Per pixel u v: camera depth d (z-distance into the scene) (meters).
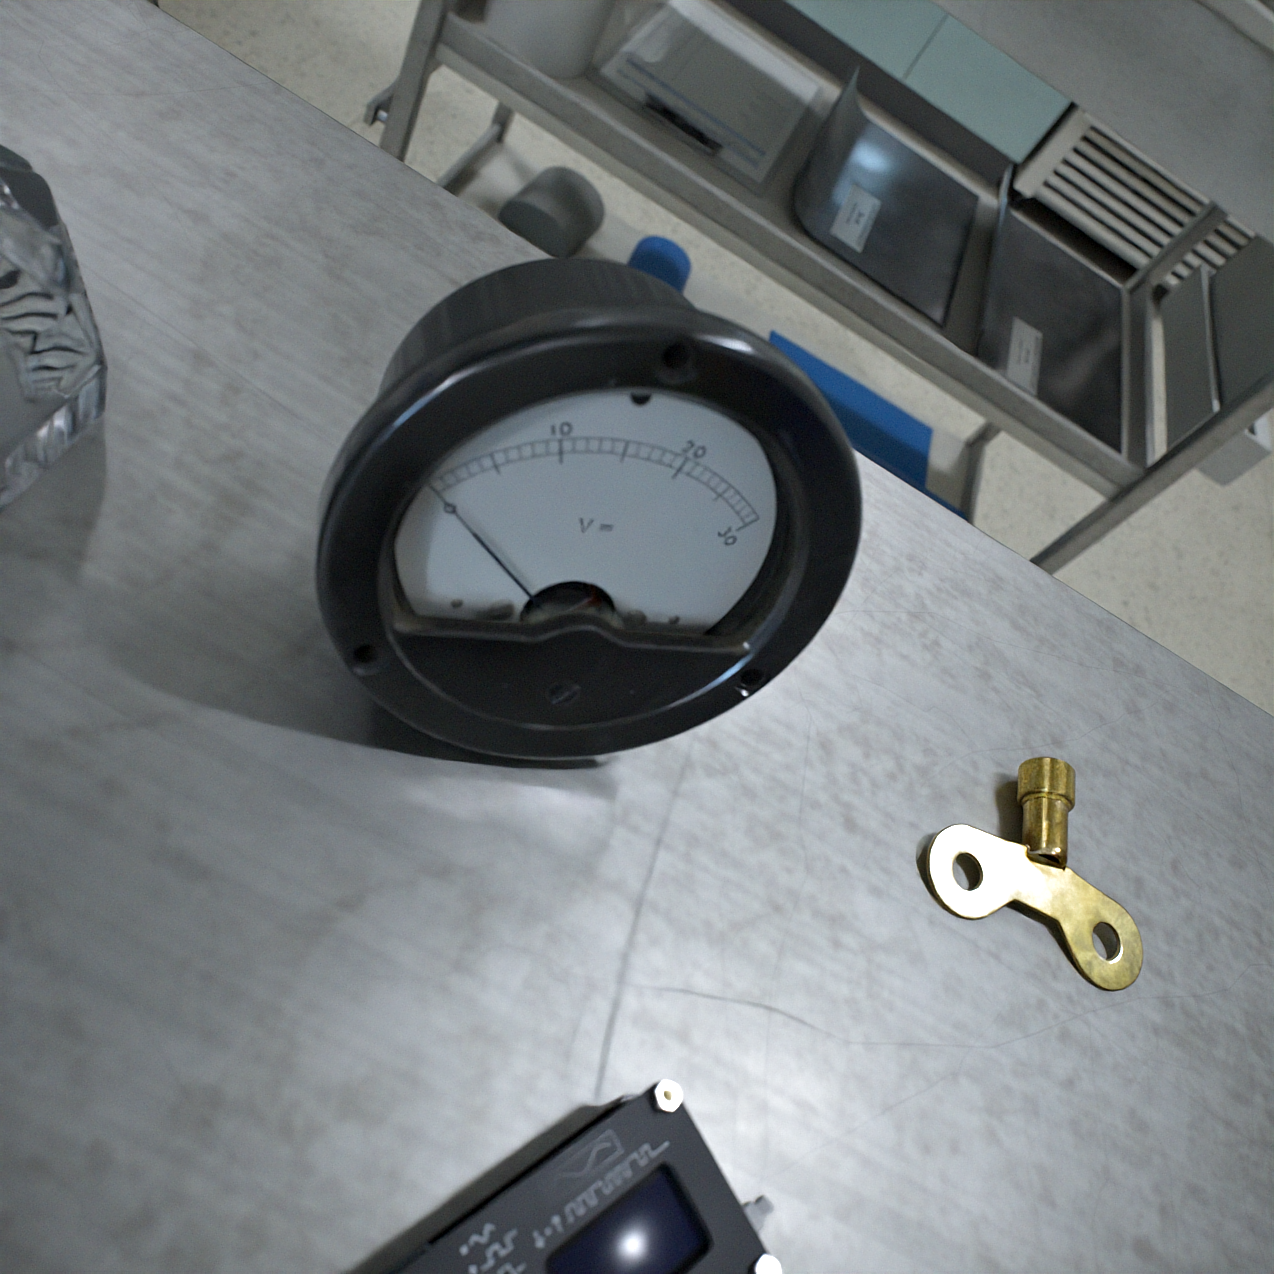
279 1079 0.156
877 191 1.273
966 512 1.559
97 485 0.193
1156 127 0.903
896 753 0.244
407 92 1.081
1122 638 0.306
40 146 0.229
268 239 0.243
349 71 1.795
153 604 0.186
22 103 0.233
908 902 0.223
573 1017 0.179
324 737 0.187
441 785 0.191
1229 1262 0.210
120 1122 0.145
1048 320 1.288
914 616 0.271
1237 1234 0.214
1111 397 1.254
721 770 0.220
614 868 0.197
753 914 0.205
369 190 0.267
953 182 1.378
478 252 0.273
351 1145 0.156
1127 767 0.276
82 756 0.168
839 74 2.614
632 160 1.070
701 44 1.276
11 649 0.172
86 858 0.160
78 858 0.160
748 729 0.229
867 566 0.274
